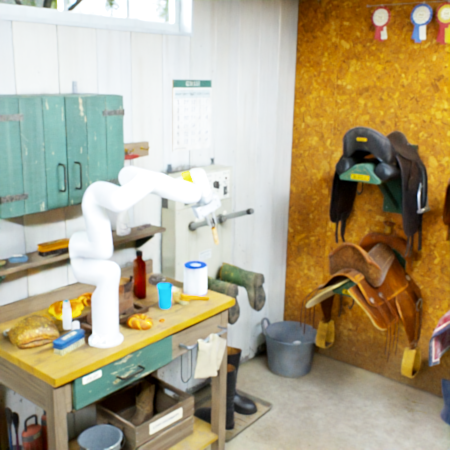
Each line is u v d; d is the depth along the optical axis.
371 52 3.380
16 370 2.122
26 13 2.308
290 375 3.644
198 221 3.054
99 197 2.021
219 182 3.088
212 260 3.202
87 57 2.474
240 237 3.554
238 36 3.225
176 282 2.835
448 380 3.185
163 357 2.345
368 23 3.362
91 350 2.124
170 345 2.367
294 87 3.758
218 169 3.112
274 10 3.441
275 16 3.459
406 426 3.175
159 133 2.876
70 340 2.102
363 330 3.727
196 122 3.061
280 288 4.021
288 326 3.886
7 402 2.449
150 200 2.905
